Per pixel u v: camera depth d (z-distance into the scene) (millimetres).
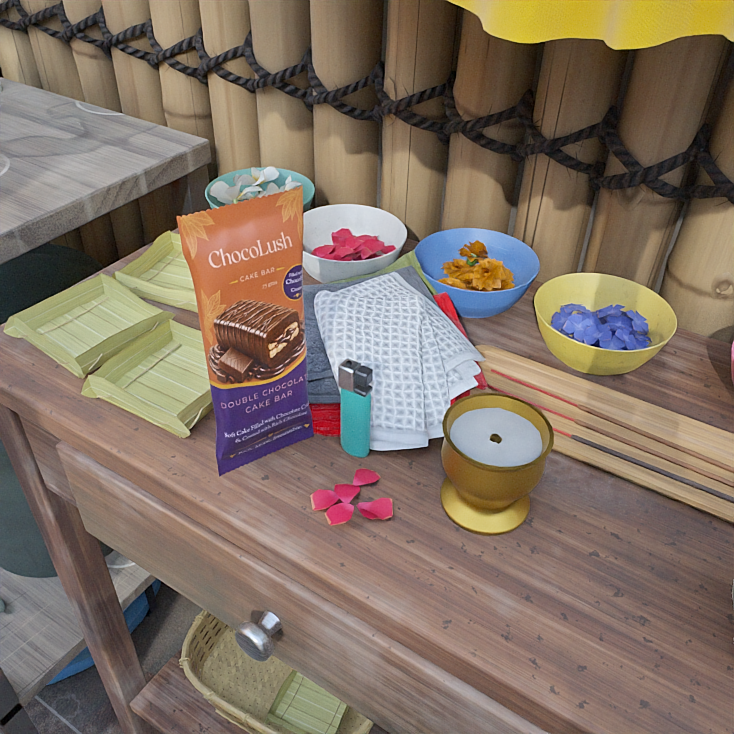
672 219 644
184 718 951
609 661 405
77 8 894
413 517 482
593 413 556
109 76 948
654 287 697
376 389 518
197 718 951
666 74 563
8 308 1082
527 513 481
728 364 617
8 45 1006
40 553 1043
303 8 734
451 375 538
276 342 457
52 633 1018
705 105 578
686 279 641
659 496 500
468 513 474
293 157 831
